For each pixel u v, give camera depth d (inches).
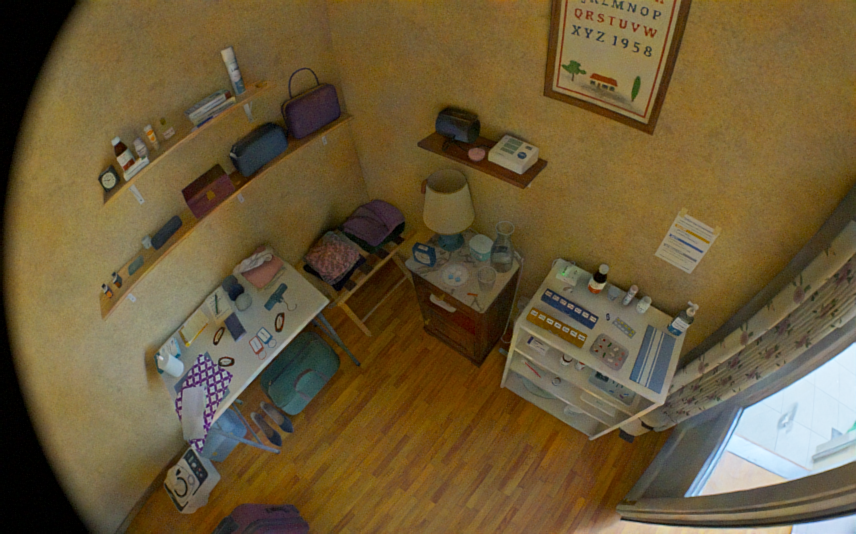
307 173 59.71
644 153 32.70
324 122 51.39
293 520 42.17
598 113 32.43
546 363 49.26
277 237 59.99
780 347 27.03
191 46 28.24
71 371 23.36
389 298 83.31
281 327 45.66
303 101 45.78
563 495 53.30
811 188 21.22
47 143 14.05
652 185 34.60
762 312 28.36
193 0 24.19
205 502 43.75
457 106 44.27
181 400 35.92
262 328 45.72
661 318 44.25
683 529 44.71
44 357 17.88
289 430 59.16
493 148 40.68
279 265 51.75
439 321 66.17
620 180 36.99
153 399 41.59
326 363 64.88
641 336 42.52
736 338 32.37
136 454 37.38
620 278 47.38
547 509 51.60
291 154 47.34
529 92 36.35
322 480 53.73
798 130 19.33
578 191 42.06
